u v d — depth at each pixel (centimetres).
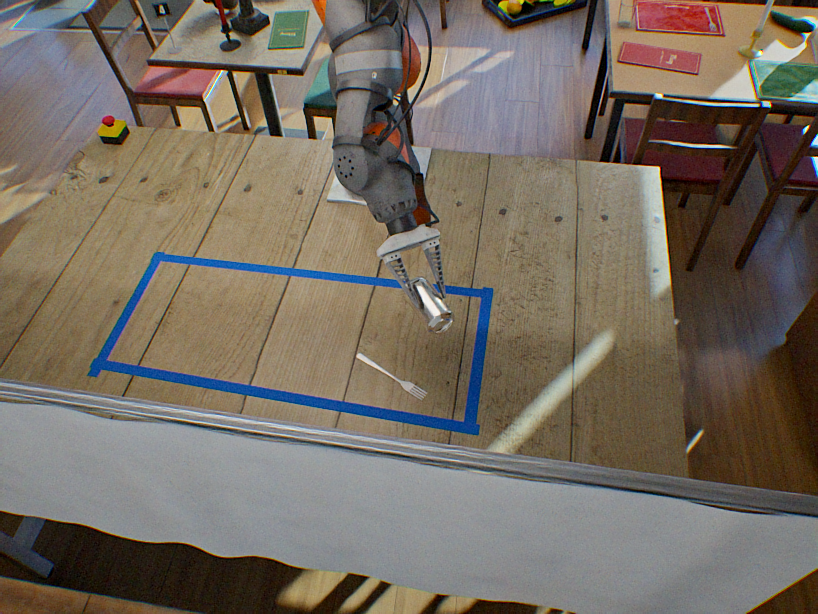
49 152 354.3
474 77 379.2
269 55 267.1
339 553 114.7
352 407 147.4
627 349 153.6
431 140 344.5
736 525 74.0
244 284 171.8
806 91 235.1
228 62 265.3
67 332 164.6
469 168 196.5
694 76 244.5
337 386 151.0
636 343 154.5
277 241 181.1
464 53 395.6
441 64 389.2
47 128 368.3
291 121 360.7
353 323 162.2
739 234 292.7
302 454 81.0
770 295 270.6
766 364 250.0
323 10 123.5
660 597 100.2
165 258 179.1
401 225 131.2
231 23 279.5
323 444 80.1
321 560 119.6
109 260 179.6
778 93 235.0
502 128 348.1
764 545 78.6
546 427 142.1
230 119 364.7
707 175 250.6
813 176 247.7
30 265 179.9
